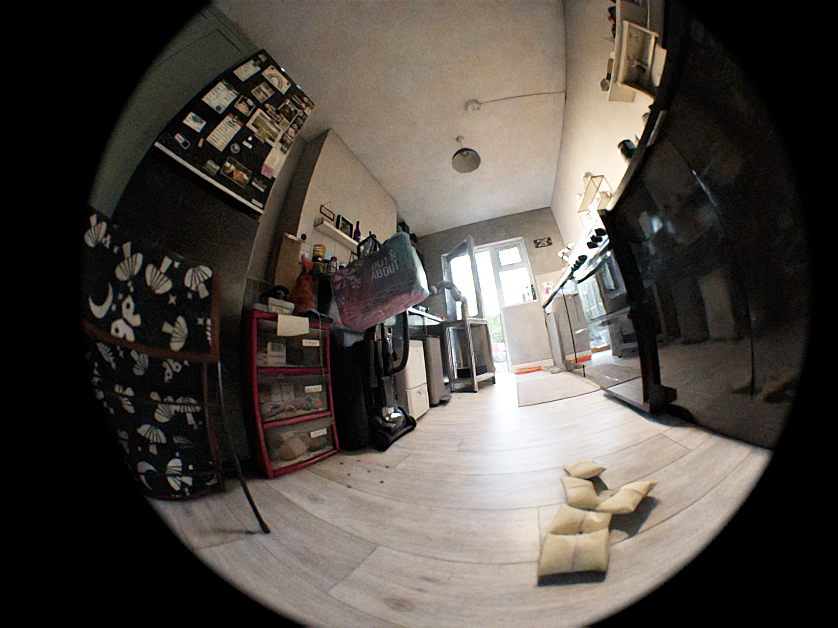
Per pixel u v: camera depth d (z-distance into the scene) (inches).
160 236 9.71
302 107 33.97
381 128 70.86
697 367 12.12
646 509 5.67
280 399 29.41
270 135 26.69
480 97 61.97
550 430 30.65
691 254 13.09
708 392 9.46
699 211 10.55
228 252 20.48
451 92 59.53
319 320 33.07
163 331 6.67
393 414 38.81
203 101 10.47
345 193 72.33
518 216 138.52
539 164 96.89
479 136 80.29
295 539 6.59
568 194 95.51
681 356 15.34
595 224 33.37
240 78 15.51
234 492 8.69
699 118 5.81
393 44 39.08
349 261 63.77
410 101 61.46
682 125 8.33
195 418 9.16
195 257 15.20
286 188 58.20
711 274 10.37
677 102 7.28
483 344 107.06
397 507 15.03
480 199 123.27
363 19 28.16
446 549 8.77
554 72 48.56
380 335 44.35
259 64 18.18
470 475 21.47
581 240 41.70
